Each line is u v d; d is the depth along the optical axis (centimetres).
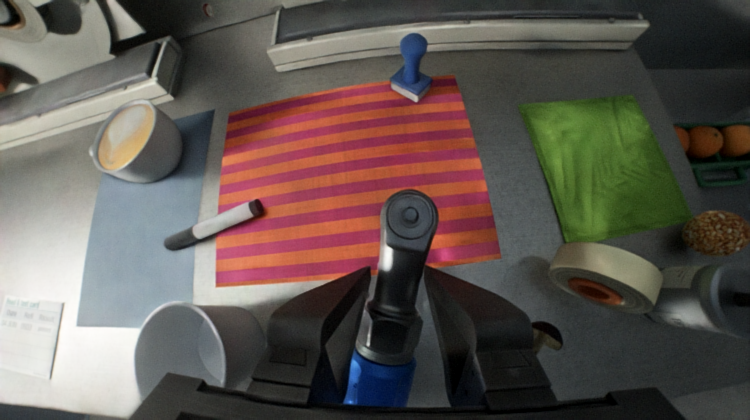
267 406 5.4
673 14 33.8
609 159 22.8
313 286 22.7
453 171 23.5
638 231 21.0
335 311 8.2
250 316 21.9
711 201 33.8
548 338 18.4
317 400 6.3
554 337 16.8
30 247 27.2
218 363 21.0
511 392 5.3
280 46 25.3
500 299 8.0
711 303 13.4
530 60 26.4
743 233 15.8
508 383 5.5
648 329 19.1
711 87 38.5
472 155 23.7
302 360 6.6
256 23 31.8
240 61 30.2
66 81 28.1
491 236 21.9
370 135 25.1
